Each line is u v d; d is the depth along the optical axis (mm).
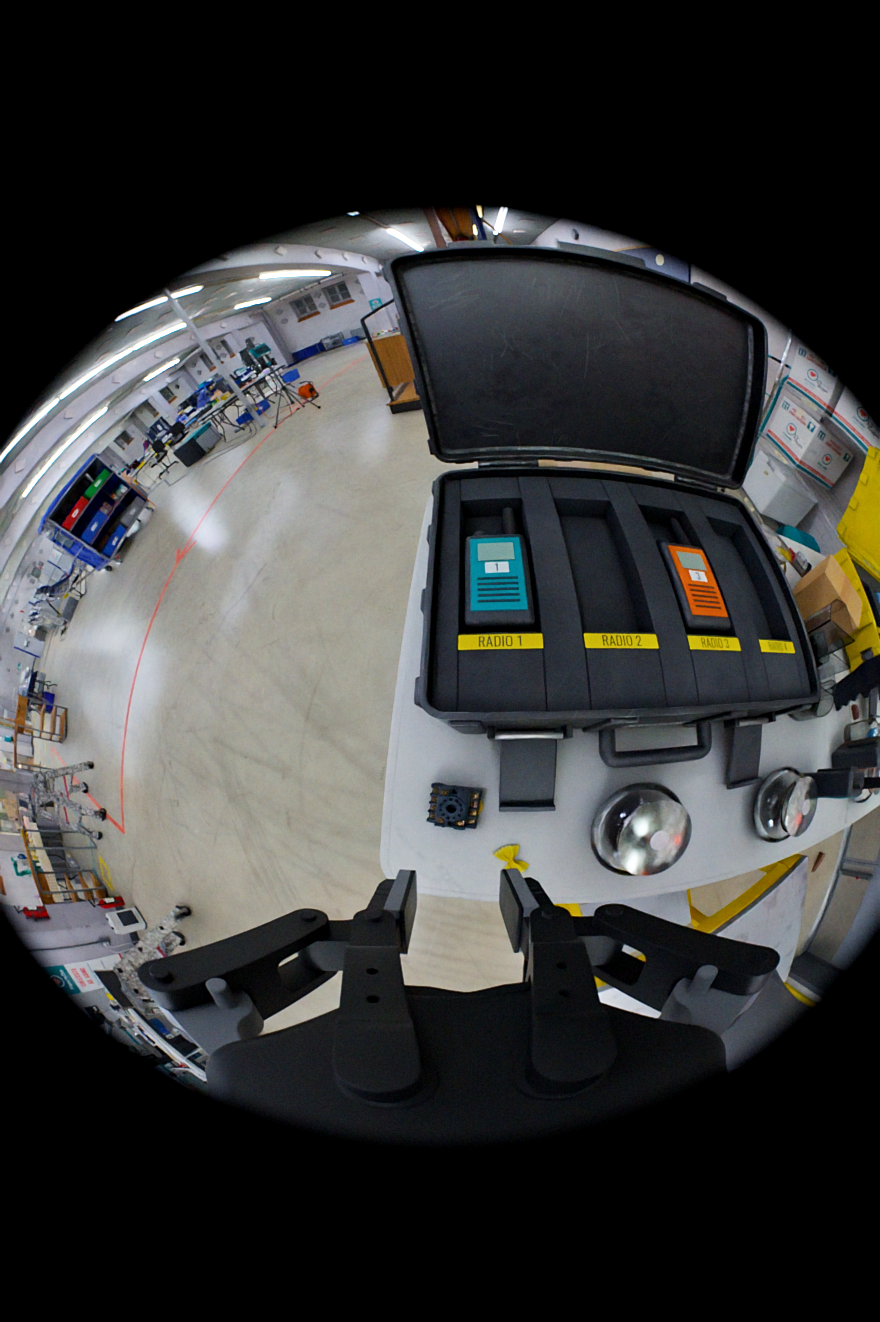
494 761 289
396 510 1398
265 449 2170
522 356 163
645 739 266
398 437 1667
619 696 205
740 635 194
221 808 1117
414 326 134
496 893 249
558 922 59
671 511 245
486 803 279
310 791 1069
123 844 1190
